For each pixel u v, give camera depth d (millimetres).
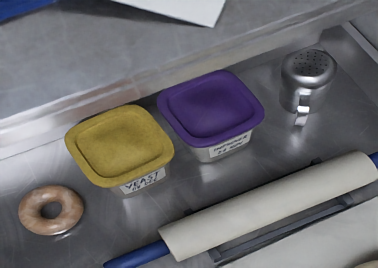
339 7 427
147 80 406
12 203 901
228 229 797
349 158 835
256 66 1001
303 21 423
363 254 822
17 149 927
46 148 944
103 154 811
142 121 835
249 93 841
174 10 409
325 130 935
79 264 851
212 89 855
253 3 418
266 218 808
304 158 914
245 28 408
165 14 408
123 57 401
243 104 841
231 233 801
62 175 920
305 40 990
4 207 899
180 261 845
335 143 924
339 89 971
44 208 895
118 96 408
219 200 887
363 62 912
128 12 419
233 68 975
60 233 875
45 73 397
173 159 924
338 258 821
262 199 809
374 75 903
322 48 1012
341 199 856
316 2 415
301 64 851
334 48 975
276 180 839
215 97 847
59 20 419
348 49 933
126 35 410
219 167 913
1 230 882
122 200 895
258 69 998
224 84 858
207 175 908
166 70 408
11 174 925
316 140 928
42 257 859
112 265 792
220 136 810
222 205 814
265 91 976
